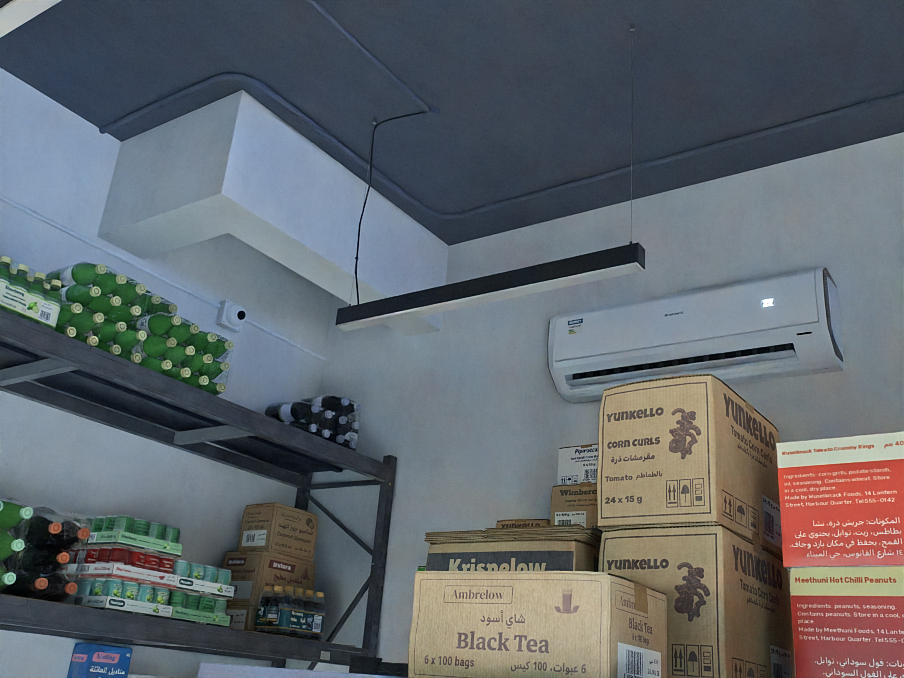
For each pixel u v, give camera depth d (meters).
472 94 3.496
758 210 3.728
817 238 3.538
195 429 3.951
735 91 3.350
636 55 3.213
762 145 3.647
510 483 3.940
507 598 1.235
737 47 3.132
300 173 3.795
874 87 3.266
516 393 4.094
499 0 3.018
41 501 3.450
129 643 3.608
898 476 1.448
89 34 3.353
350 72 3.433
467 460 4.116
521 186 4.083
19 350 3.125
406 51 3.295
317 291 4.948
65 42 3.407
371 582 4.091
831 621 1.430
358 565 4.259
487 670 1.213
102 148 3.927
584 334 3.717
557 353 3.766
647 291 3.893
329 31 3.229
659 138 3.660
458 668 1.238
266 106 3.679
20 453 3.411
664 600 1.323
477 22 3.124
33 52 3.479
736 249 3.722
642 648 1.224
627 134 3.653
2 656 3.240
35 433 3.472
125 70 3.535
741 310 3.357
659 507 1.565
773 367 3.357
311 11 3.141
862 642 1.394
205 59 3.432
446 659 1.253
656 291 3.867
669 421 1.613
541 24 3.107
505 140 3.762
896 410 3.145
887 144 3.512
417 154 3.913
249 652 3.411
